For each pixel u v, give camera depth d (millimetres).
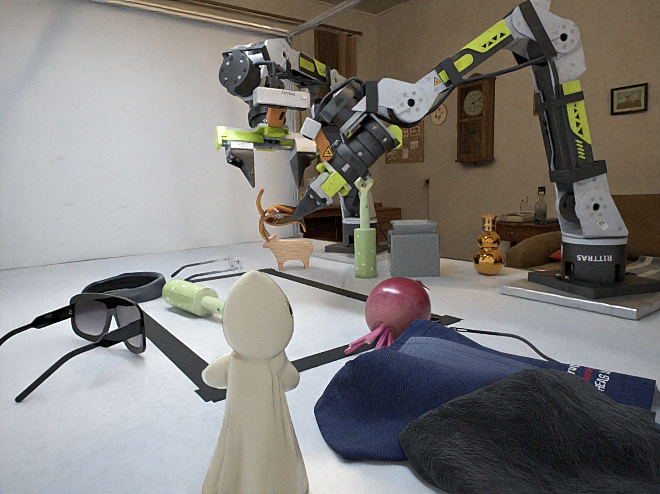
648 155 3026
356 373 370
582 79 3319
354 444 337
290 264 1129
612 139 3195
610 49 3150
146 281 898
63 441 365
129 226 1346
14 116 1156
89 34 1244
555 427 311
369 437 345
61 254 1250
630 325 604
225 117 1492
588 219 714
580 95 685
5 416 408
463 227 4322
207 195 1482
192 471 322
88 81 1253
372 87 671
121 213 1332
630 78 3068
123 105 1308
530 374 338
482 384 367
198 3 3897
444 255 4547
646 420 330
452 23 4197
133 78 1316
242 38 1507
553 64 666
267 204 1614
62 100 1221
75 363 527
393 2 4656
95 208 1293
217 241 1515
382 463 324
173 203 1415
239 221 1557
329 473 315
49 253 1229
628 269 2543
